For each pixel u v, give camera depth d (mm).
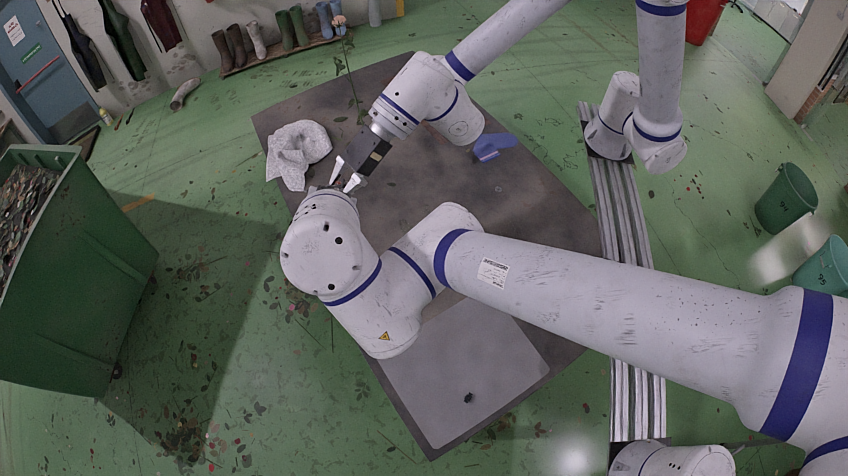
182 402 1340
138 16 1897
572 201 1134
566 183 1959
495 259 384
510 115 2245
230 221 1849
